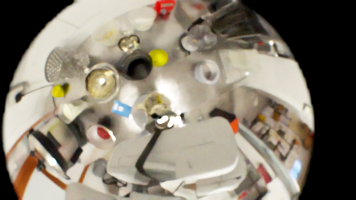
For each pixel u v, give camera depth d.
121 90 0.328
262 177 0.652
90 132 0.370
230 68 0.286
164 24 0.174
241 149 1.390
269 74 0.248
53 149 0.190
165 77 0.320
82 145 0.456
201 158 0.078
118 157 0.139
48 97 0.224
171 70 0.305
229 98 1.220
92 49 0.191
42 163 0.143
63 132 0.270
